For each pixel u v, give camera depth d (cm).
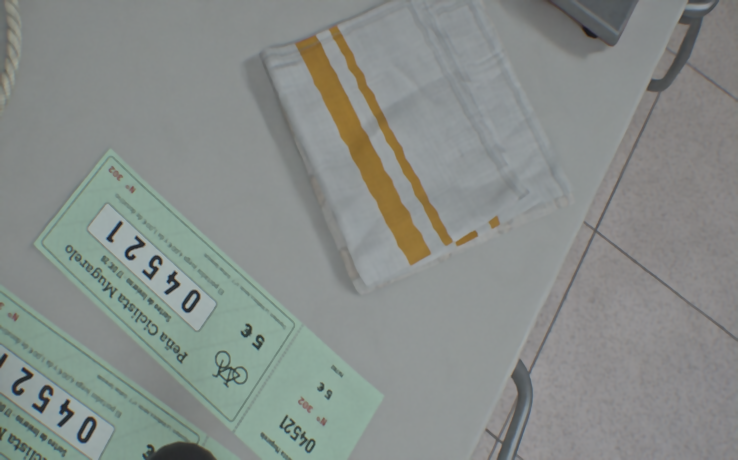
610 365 182.3
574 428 177.2
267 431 71.4
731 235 195.4
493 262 78.5
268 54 80.1
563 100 84.6
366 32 83.1
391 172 78.9
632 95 85.8
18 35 78.5
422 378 74.4
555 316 184.4
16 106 77.3
